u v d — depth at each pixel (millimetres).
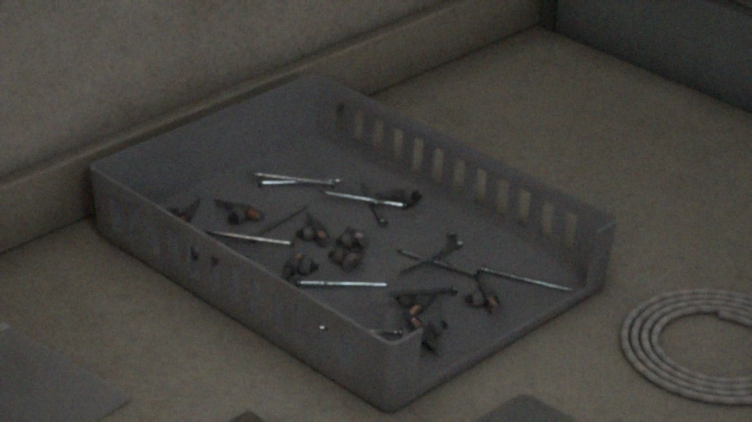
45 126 1449
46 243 1461
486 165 1480
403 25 1705
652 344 1357
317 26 1641
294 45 1628
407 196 1506
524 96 1717
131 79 1498
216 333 1358
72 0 1419
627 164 1607
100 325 1362
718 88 1725
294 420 1268
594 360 1343
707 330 1383
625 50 1793
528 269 1443
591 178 1583
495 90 1726
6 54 1392
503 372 1326
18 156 1441
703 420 1283
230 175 1559
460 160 1604
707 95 1733
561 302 1388
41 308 1379
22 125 1431
